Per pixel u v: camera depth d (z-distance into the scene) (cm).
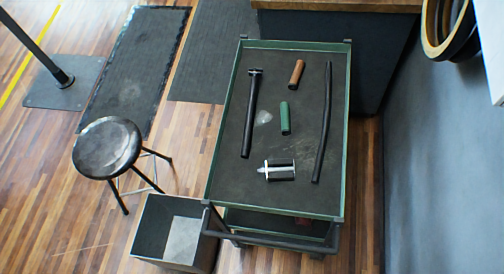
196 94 232.7
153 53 254.9
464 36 80.9
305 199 108.2
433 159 115.2
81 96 243.1
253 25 256.8
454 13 109.4
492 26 57.5
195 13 270.5
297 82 127.1
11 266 191.7
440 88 115.1
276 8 141.4
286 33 157.0
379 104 193.8
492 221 76.3
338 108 122.3
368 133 205.1
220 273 177.5
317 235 134.7
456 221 93.8
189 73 241.9
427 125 124.3
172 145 216.5
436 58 93.1
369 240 176.8
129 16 277.6
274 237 165.6
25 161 223.4
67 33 276.5
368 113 205.7
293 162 111.9
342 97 124.3
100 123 161.3
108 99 239.2
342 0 134.1
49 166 219.5
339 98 124.2
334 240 101.2
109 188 207.4
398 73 174.7
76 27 278.6
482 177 82.4
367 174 193.4
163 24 268.3
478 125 86.8
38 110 242.2
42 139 230.1
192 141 216.2
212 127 219.4
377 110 211.8
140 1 284.8
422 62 137.2
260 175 113.7
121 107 234.5
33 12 293.8
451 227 96.5
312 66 132.4
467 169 90.4
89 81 248.9
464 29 79.5
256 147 118.7
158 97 235.2
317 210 106.1
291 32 156.0
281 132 117.9
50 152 224.4
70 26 280.0
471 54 86.0
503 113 76.1
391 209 162.4
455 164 97.9
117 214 199.0
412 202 132.6
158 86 239.6
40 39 276.7
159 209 173.4
